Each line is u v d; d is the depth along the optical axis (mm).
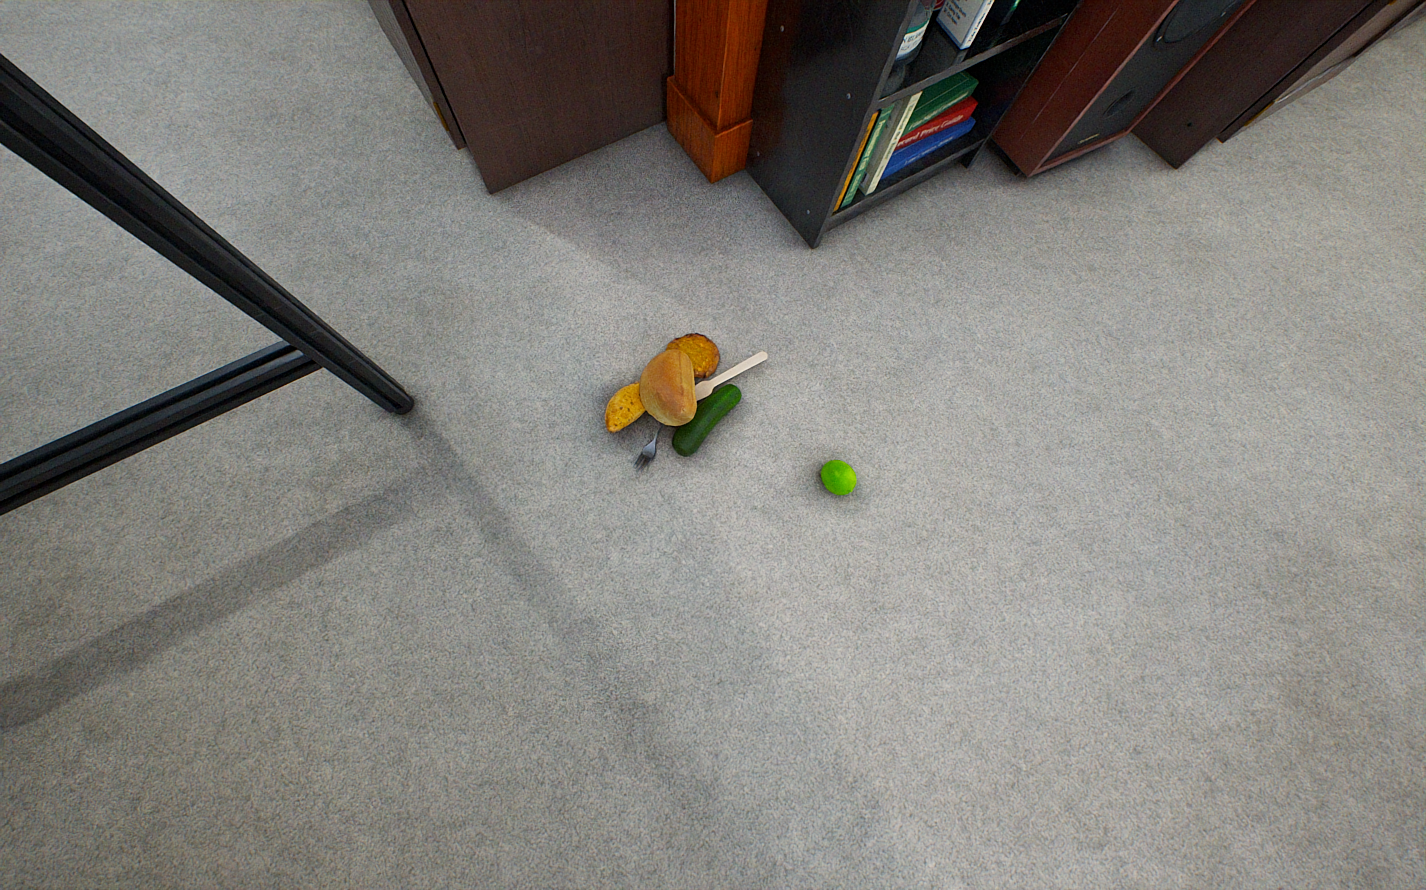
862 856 646
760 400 855
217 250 465
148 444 602
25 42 1075
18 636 697
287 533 755
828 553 774
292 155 997
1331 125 1130
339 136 1018
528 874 628
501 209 971
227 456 791
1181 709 717
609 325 894
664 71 965
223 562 738
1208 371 905
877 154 853
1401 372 919
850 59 677
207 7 1131
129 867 617
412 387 841
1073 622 752
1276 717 718
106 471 777
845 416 851
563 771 666
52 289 879
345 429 813
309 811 642
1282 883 652
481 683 697
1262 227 1023
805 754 682
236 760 657
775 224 982
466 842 637
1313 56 849
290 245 927
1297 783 691
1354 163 1093
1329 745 709
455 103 808
